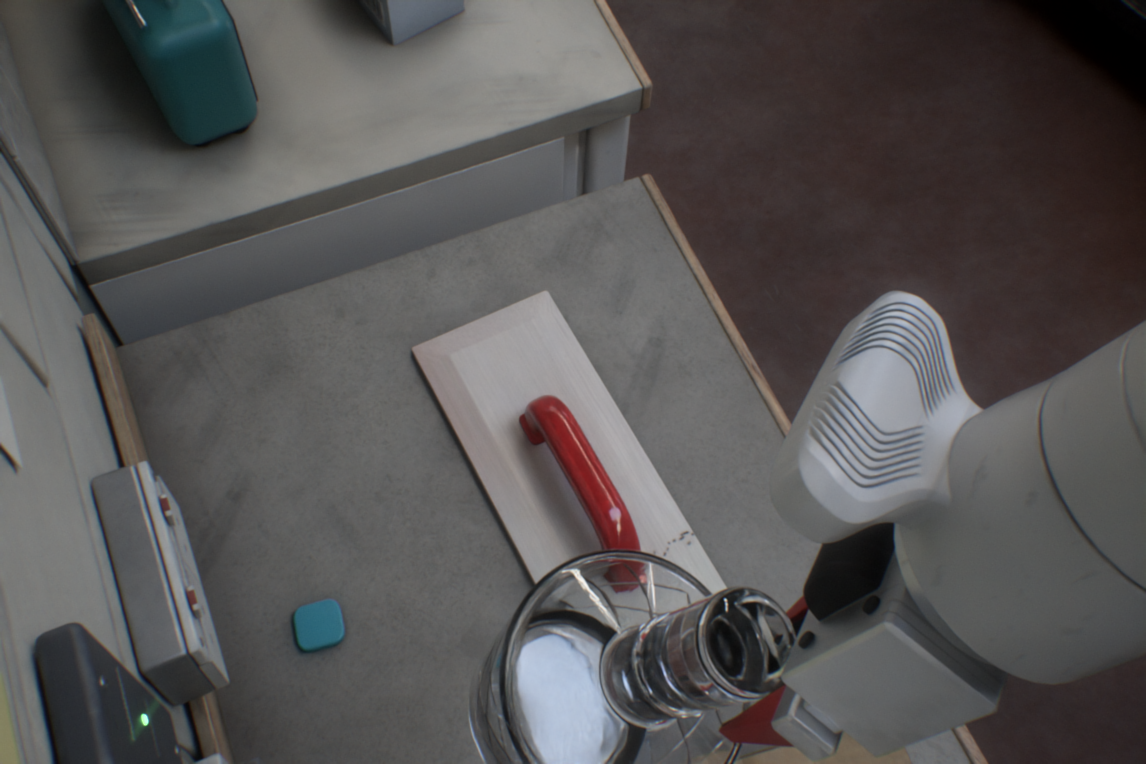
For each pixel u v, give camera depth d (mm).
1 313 814
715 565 1072
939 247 2320
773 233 2331
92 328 1104
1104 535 314
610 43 1349
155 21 1144
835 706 399
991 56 2535
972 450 348
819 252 2312
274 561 1069
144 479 893
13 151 1067
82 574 770
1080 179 2395
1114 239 2332
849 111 2468
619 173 1481
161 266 1255
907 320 377
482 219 1402
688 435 1130
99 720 582
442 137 1286
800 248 2316
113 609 826
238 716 1009
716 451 1123
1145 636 331
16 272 920
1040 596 331
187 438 1122
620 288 1203
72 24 1345
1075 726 1918
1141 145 2432
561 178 1397
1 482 661
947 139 2438
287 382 1150
